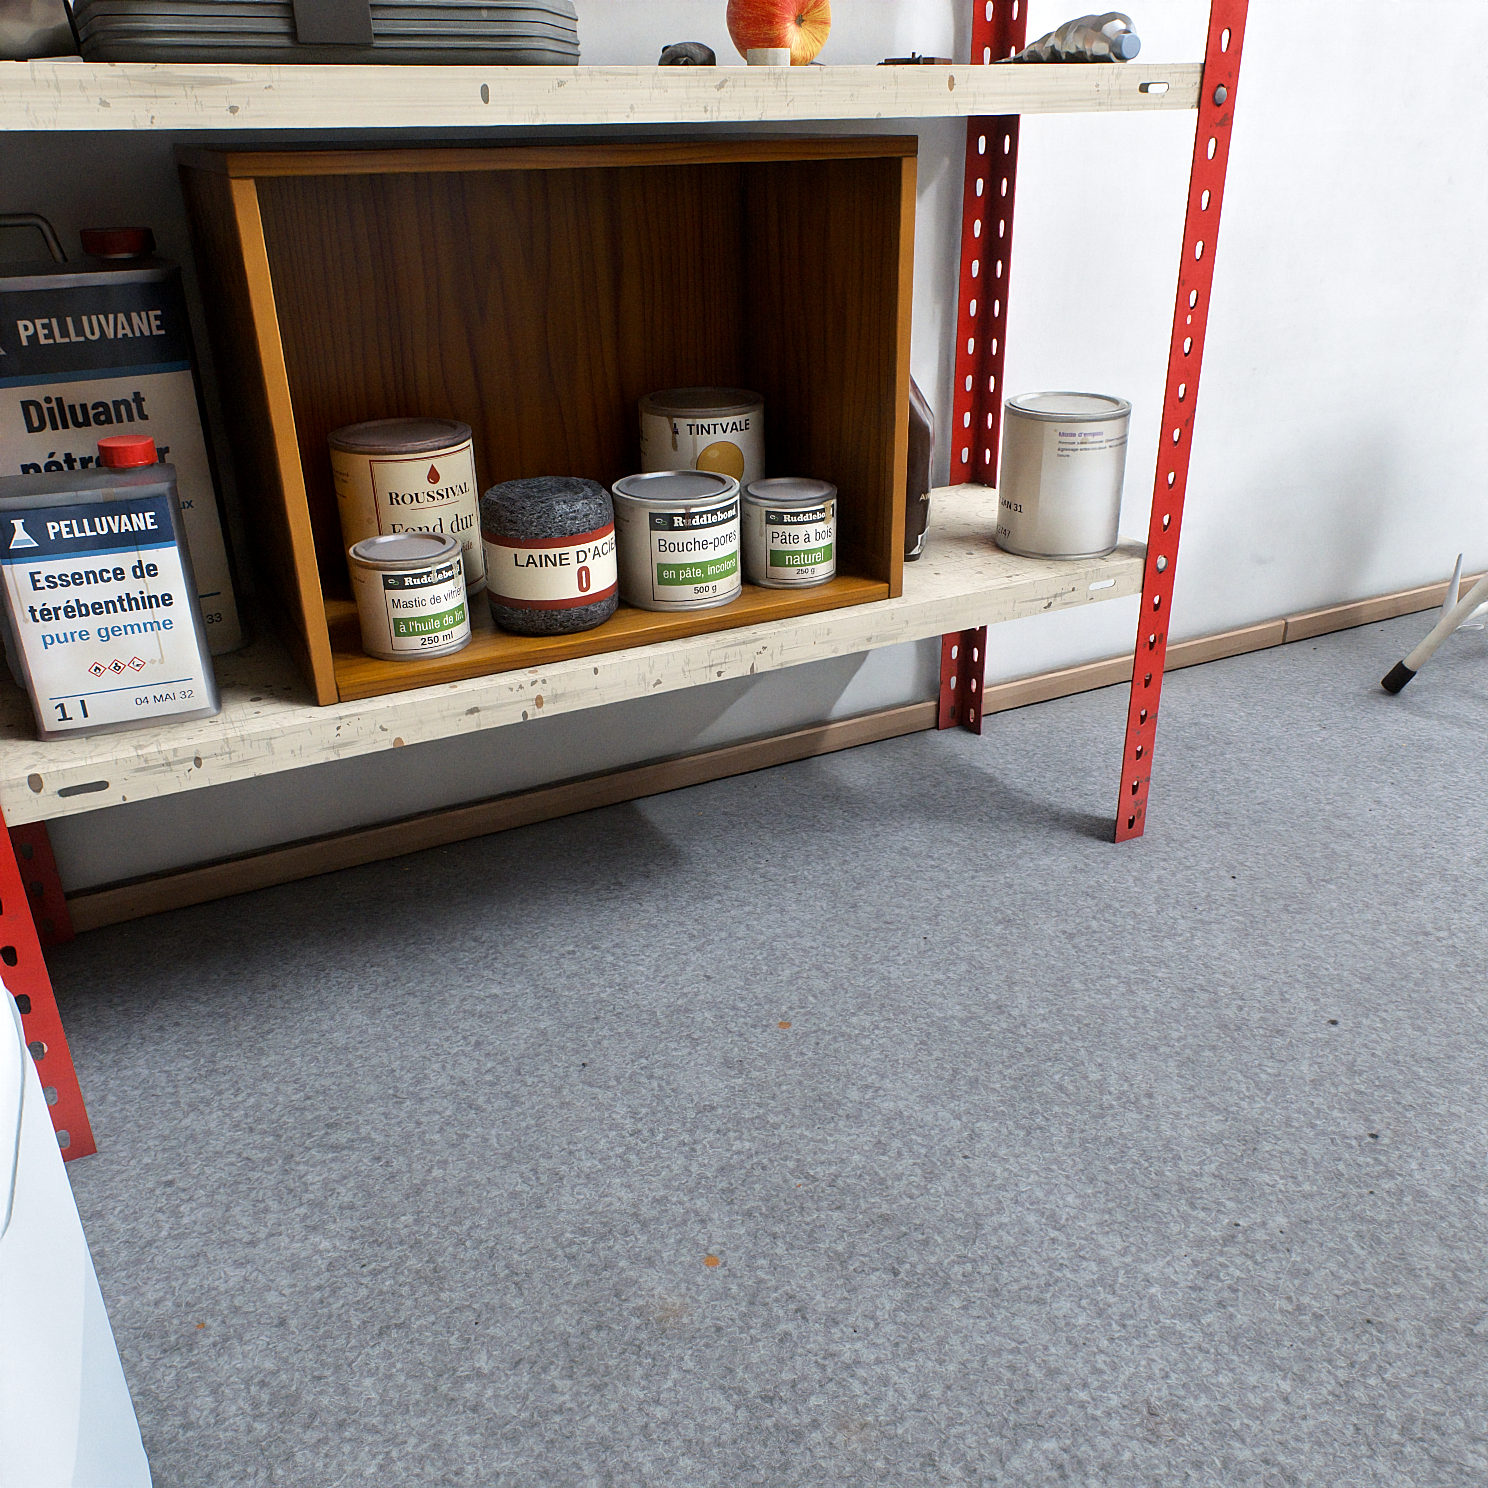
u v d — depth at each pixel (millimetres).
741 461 1168
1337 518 1799
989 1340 804
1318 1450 738
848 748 1548
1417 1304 826
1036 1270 852
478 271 1136
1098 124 1408
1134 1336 806
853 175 1048
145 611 883
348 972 1158
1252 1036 1061
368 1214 904
